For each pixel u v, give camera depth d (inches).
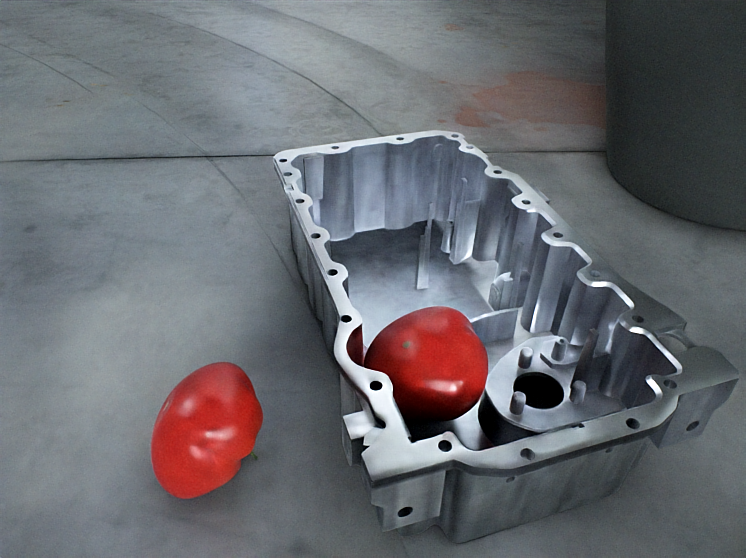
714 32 24.53
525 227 23.94
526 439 15.44
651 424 15.81
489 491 16.35
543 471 16.60
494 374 20.92
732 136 26.81
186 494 17.87
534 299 23.47
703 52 25.29
